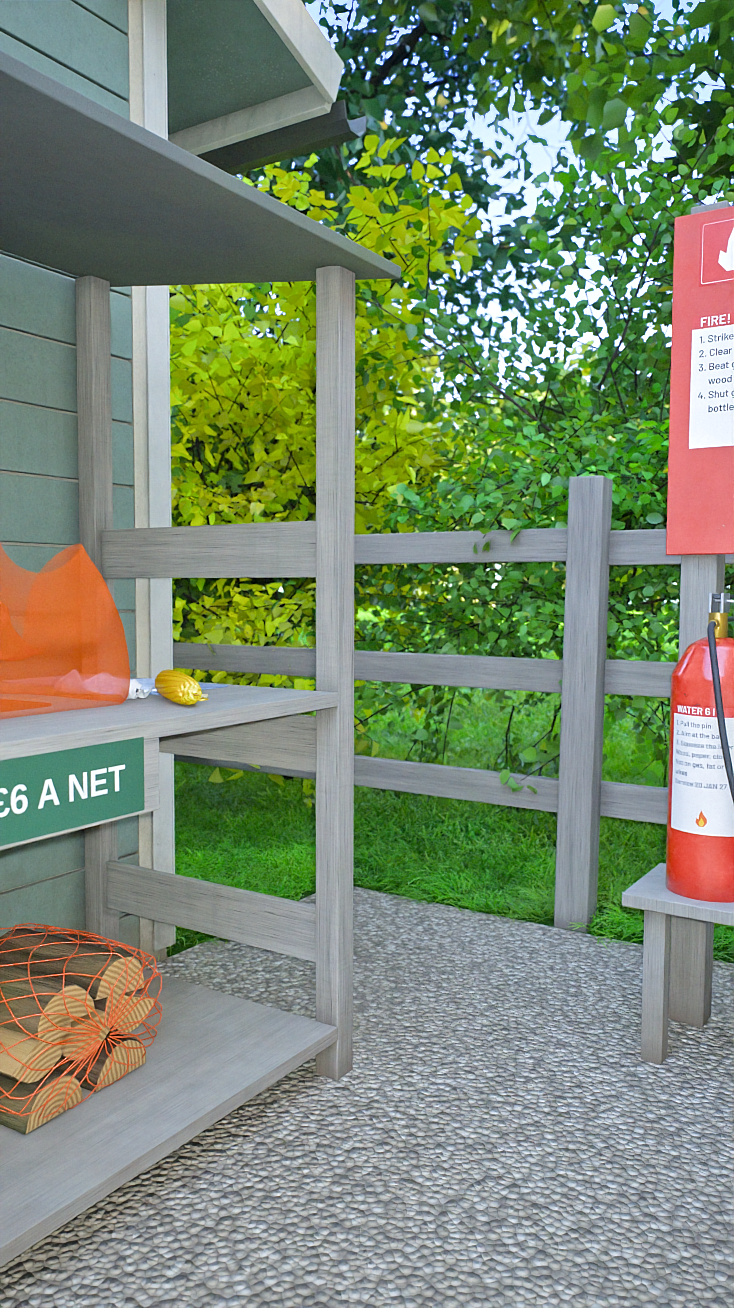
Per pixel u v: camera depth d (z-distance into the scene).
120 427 2.131
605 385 3.299
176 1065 1.595
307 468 3.604
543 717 6.288
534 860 3.042
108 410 2.020
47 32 1.928
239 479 3.978
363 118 2.524
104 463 2.017
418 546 2.816
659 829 3.354
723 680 1.710
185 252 1.683
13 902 1.950
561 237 6.705
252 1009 1.808
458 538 2.744
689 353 1.884
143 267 1.839
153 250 1.697
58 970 1.541
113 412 2.115
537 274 7.626
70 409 2.018
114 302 2.102
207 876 2.935
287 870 2.889
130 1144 1.367
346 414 1.679
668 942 1.813
